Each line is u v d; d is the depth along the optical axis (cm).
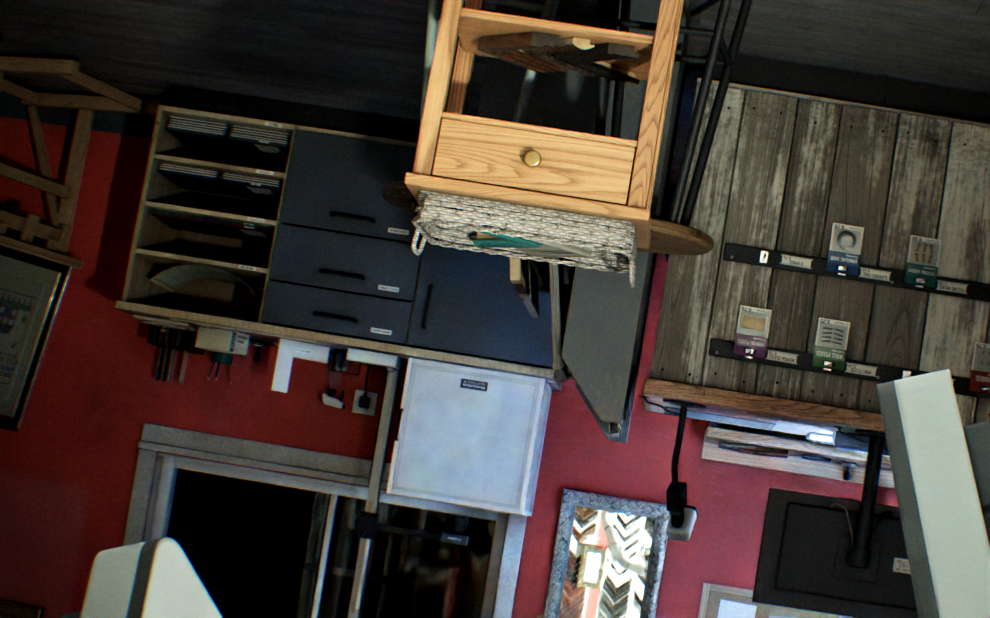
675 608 706.1
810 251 503.1
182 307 713.1
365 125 669.7
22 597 702.7
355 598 671.8
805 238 503.4
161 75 656.5
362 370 713.7
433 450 655.6
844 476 694.7
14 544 704.7
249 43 588.3
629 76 395.9
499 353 654.9
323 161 661.0
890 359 500.1
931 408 17.1
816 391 499.2
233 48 598.4
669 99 453.6
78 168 703.8
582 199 366.4
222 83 655.2
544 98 453.2
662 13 371.9
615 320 447.9
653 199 451.1
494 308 656.5
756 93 507.5
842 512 509.6
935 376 17.4
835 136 506.4
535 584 706.3
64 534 705.4
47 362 712.2
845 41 485.4
